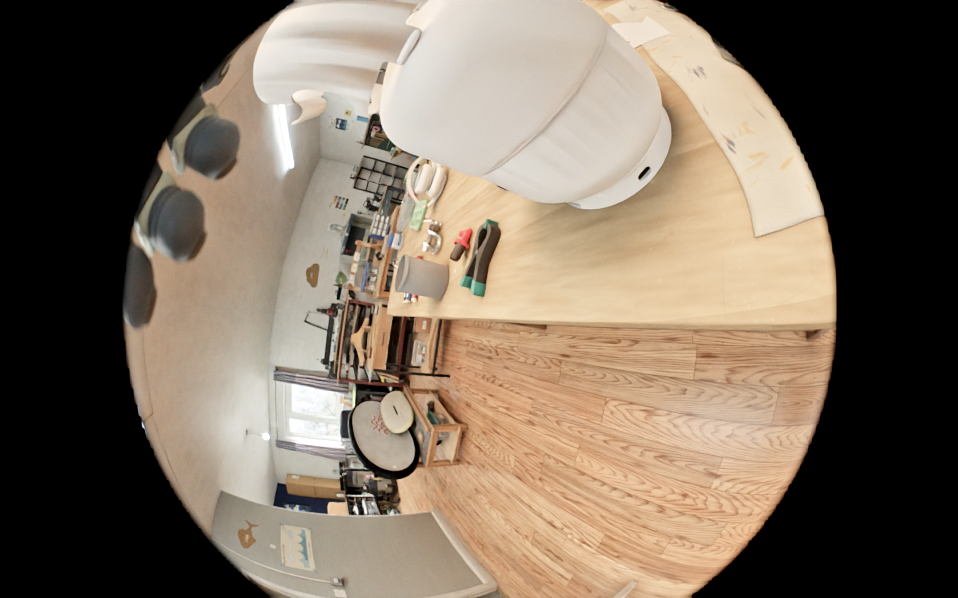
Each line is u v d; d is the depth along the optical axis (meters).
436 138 0.134
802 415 0.201
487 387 1.847
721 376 0.599
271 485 2.789
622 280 0.192
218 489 0.933
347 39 0.065
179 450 0.525
